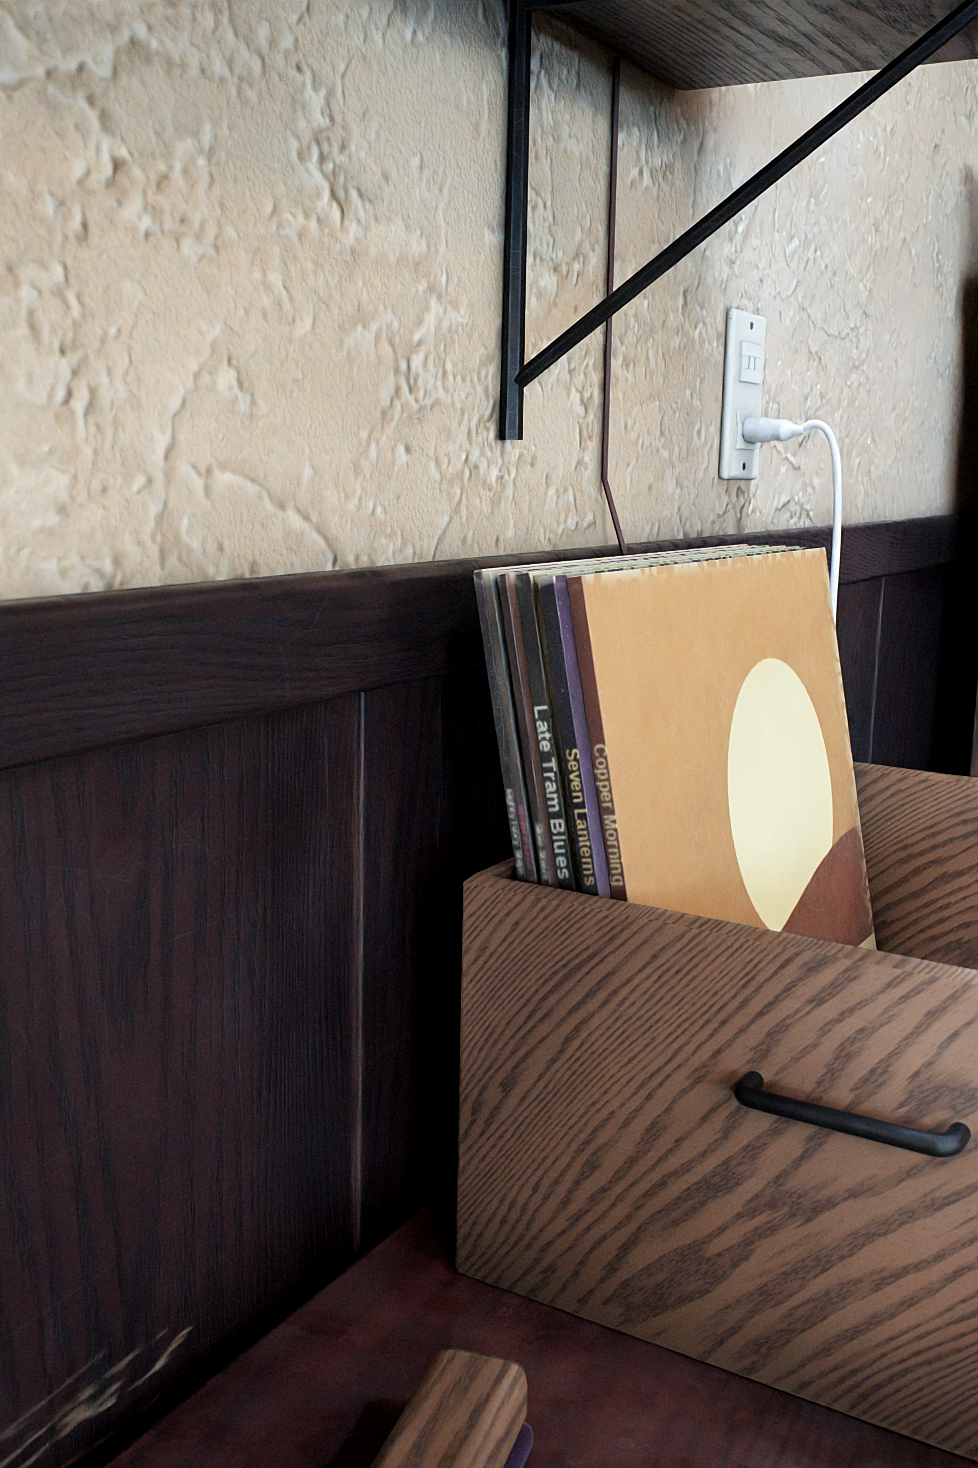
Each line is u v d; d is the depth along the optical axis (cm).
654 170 89.6
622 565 67.9
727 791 72.1
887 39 78.8
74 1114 53.1
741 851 73.0
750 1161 57.9
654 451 94.4
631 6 74.2
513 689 63.5
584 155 81.3
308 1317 63.0
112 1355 56.4
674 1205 60.0
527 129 73.2
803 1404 57.9
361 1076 69.5
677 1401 57.9
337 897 66.6
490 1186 64.9
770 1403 57.9
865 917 88.2
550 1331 62.4
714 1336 59.9
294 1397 57.6
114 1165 55.3
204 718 55.1
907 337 146.9
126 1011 54.9
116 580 52.9
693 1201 59.5
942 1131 53.5
